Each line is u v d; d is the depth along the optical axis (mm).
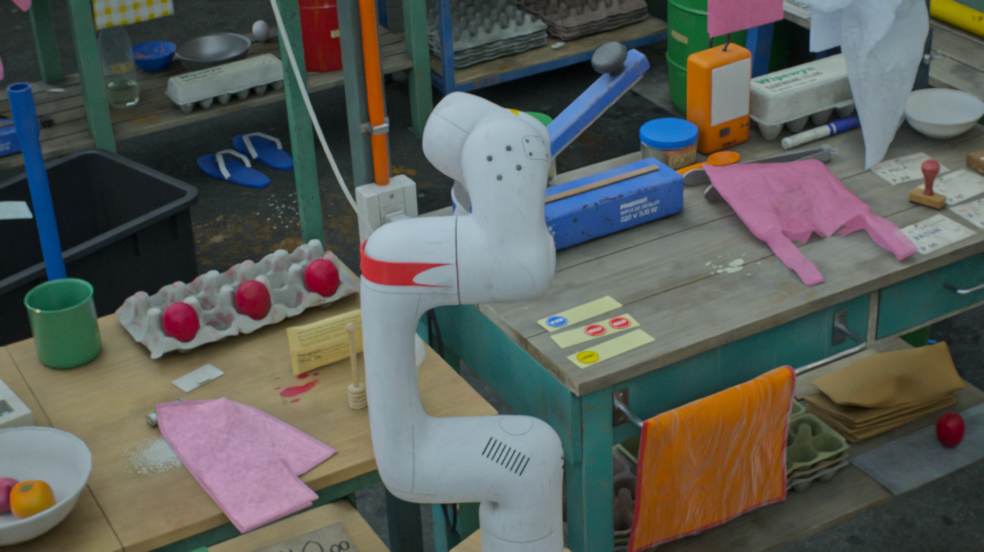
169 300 2098
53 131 3958
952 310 2285
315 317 2112
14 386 1999
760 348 2121
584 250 2238
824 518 2411
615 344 2022
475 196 1461
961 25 3692
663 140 2410
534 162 1455
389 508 2450
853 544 2824
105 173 3616
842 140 2508
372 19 2049
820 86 2510
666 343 2021
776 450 2120
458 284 1477
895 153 2460
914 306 2241
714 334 2034
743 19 2386
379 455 1527
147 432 1900
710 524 2112
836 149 2453
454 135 1572
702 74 2420
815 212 2268
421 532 2467
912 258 2179
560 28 4531
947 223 2259
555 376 2000
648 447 1996
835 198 2275
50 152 3858
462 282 1457
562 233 2218
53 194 3578
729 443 2058
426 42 4244
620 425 2050
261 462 1805
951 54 3592
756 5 2388
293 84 2140
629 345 2019
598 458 2045
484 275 1454
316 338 1978
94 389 1985
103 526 1749
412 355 1509
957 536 2831
